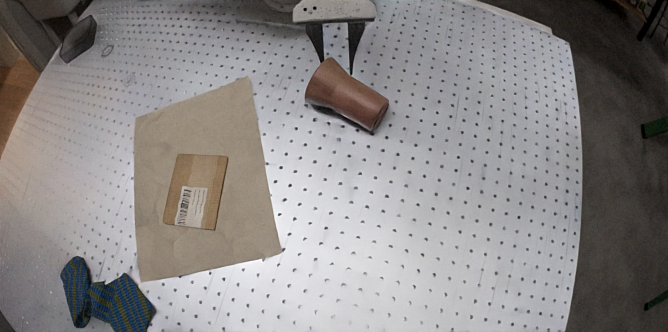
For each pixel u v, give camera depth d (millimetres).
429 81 643
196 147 614
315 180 580
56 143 649
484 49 672
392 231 543
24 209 589
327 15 521
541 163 571
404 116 616
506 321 476
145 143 626
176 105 652
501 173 568
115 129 645
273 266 531
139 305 497
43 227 570
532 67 653
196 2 776
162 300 514
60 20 1512
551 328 462
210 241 549
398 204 558
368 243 538
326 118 622
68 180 608
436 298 500
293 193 574
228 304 511
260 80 662
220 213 566
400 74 651
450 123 608
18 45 1248
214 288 521
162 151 616
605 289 1089
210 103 648
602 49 1571
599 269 1126
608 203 1228
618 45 1595
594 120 1386
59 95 708
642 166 1278
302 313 503
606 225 1192
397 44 680
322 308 505
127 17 791
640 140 1333
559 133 592
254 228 554
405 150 592
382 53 672
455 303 495
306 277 523
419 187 567
